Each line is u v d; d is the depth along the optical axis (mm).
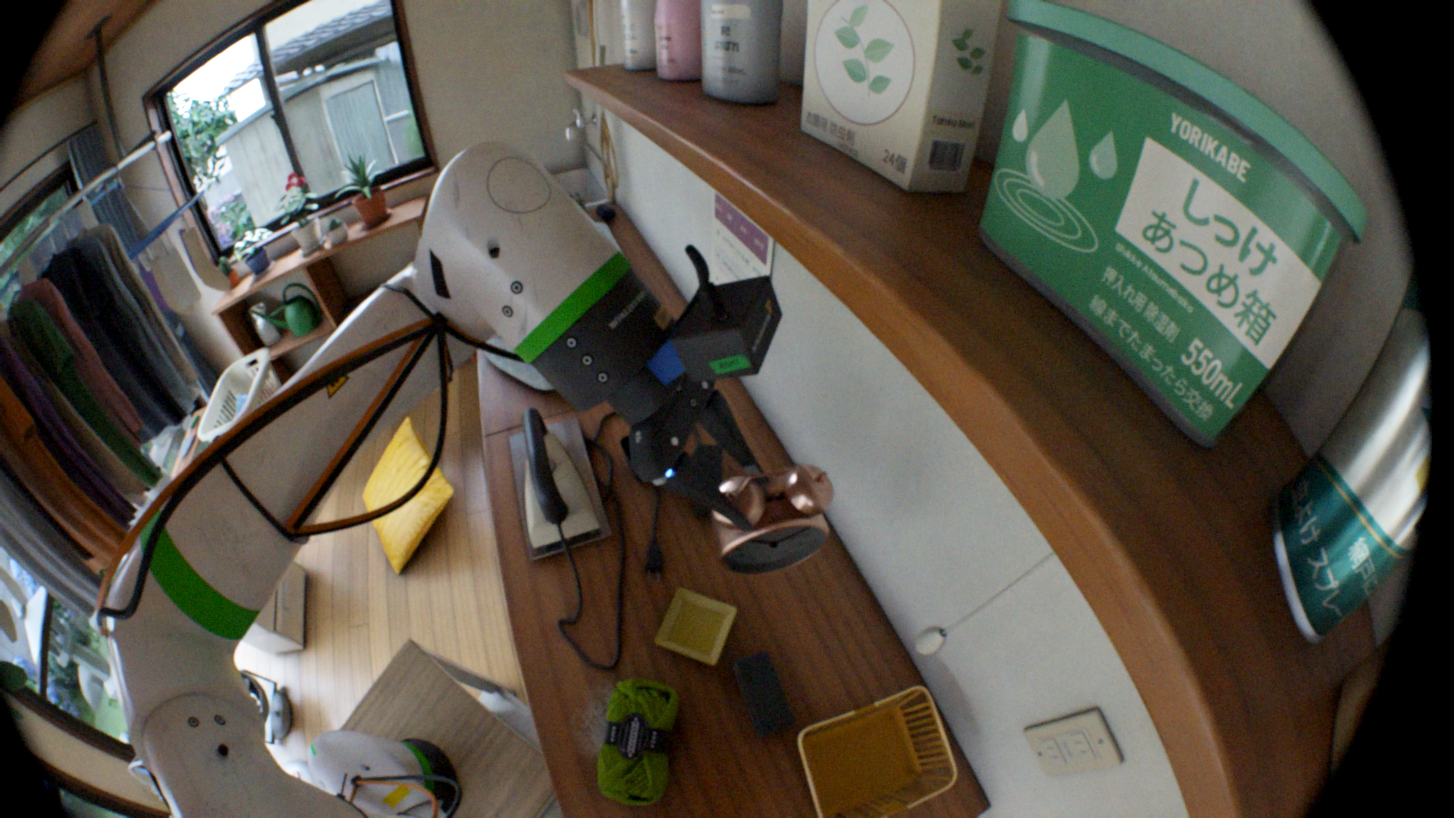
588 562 641
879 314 138
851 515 608
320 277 1506
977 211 181
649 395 319
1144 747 162
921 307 125
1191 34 65
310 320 1603
